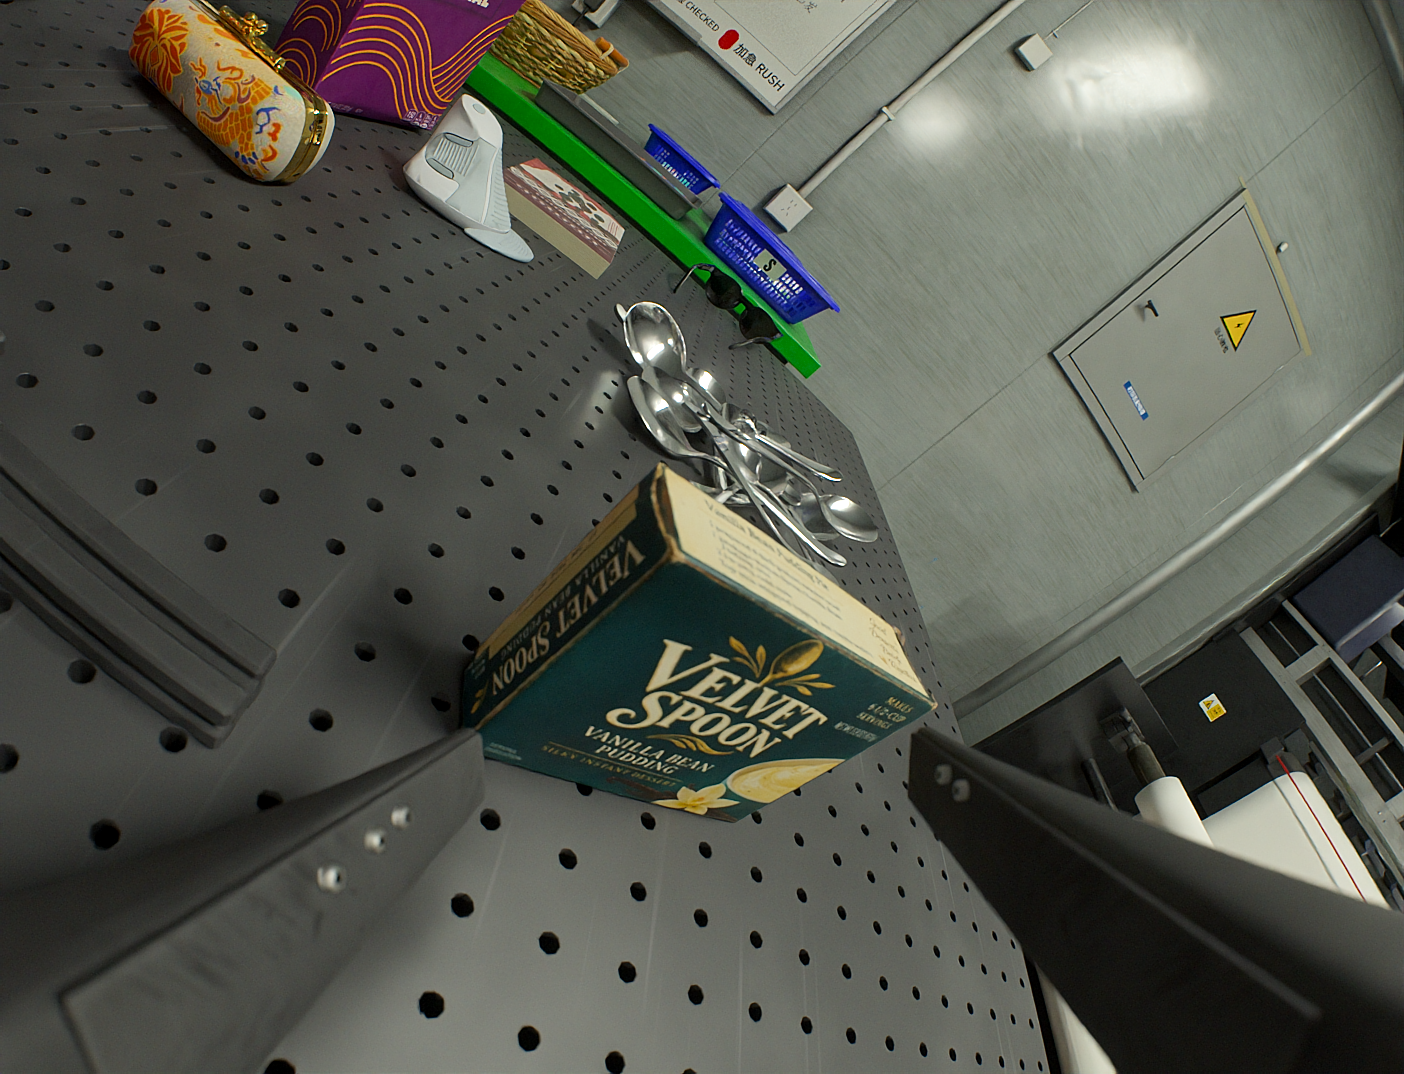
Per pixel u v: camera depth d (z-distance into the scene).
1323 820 1.147
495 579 0.207
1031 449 1.762
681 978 0.155
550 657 0.136
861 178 1.366
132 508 0.120
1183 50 1.044
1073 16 1.052
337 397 0.200
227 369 0.167
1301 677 1.436
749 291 0.929
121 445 0.125
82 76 0.171
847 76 1.221
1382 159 1.053
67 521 0.090
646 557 0.124
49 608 0.088
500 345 0.312
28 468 0.087
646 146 1.100
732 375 0.631
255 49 0.203
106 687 0.096
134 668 0.097
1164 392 1.588
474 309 0.316
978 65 1.168
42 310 0.123
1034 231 1.394
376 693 0.148
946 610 2.144
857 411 1.737
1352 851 1.059
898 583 0.591
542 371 0.328
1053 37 1.096
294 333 0.201
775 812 0.235
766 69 1.215
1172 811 1.202
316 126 0.229
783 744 0.173
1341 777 1.204
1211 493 1.790
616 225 0.615
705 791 0.189
